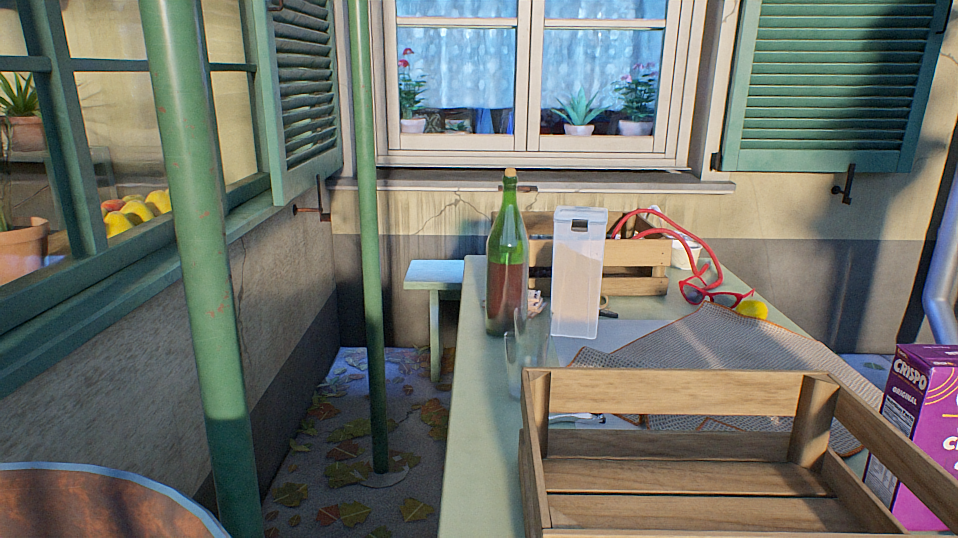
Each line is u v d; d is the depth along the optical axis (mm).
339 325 2807
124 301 1060
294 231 2125
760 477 783
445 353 2784
